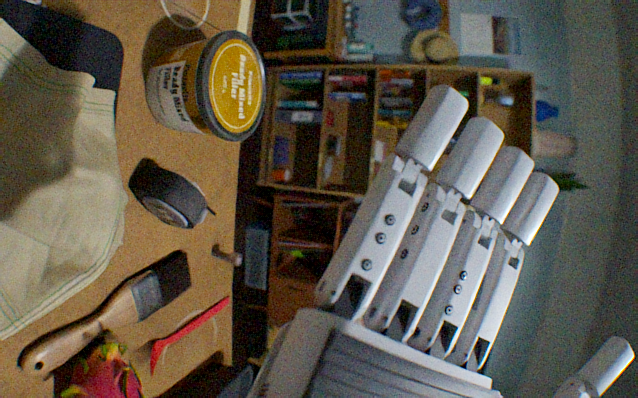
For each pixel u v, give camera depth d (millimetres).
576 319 1423
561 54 1542
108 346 221
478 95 1509
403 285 86
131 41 268
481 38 1750
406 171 96
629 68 1273
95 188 208
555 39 1555
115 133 263
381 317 83
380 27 2017
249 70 319
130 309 264
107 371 200
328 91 1875
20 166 150
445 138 95
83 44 215
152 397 296
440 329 88
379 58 2018
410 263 89
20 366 159
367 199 97
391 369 64
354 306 82
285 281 1777
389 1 1993
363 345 67
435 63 1797
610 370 79
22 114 167
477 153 96
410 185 96
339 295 82
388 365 65
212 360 422
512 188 98
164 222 324
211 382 364
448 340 86
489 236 99
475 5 1765
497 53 1710
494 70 1468
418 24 1811
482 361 86
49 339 182
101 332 230
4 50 151
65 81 196
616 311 1165
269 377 69
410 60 1937
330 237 1873
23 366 155
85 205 201
